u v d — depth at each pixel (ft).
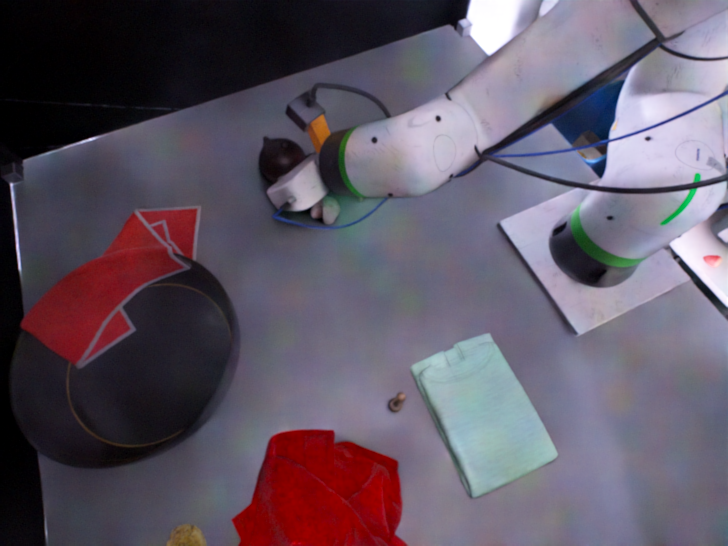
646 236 1.818
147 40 2.473
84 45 2.352
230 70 2.870
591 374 2.111
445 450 1.963
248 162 2.750
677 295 2.296
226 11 2.526
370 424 2.018
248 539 1.773
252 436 2.001
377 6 2.936
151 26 2.417
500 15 4.373
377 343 2.196
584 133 4.908
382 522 1.730
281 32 2.793
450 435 1.935
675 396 2.059
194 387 2.091
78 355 2.117
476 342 2.168
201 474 1.931
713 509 1.844
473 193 2.617
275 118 2.922
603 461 1.934
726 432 1.983
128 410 2.046
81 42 2.333
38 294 2.346
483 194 2.612
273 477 1.847
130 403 2.061
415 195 1.623
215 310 2.273
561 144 2.785
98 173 2.724
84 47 2.361
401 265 2.399
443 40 3.270
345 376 2.122
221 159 2.764
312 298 2.314
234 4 2.511
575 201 2.524
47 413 1.947
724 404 2.039
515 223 2.460
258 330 2.236
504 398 2.010
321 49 3.038
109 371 2.132
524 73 1.434
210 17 2.516
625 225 1.834
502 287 2.330
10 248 2.416
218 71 2.838
